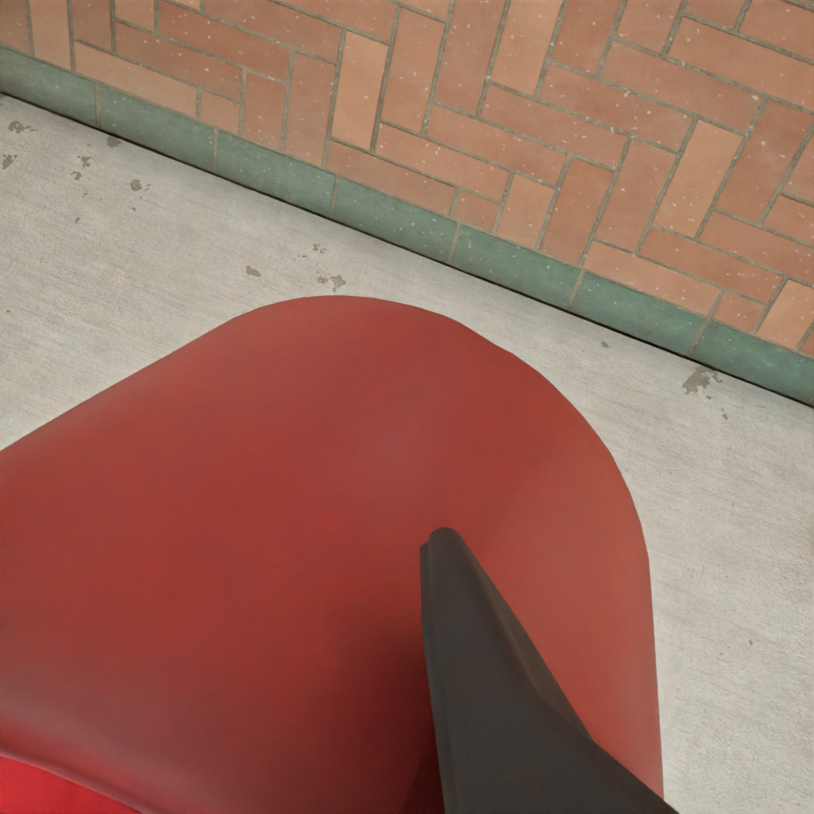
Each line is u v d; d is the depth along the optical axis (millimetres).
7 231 1660
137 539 113
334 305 173
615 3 1352
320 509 124
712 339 1674
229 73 1603
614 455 1629
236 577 111
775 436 1677
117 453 129
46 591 105
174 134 1718
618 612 148
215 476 125
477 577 103
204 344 164
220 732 95
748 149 1434
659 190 1519
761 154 1433
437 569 106
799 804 1442
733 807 1430
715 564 1574
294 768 96
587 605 141
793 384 1687
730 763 1454
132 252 1672
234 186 1747
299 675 104
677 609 1538
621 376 1688
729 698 1492
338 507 125
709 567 1571
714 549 1584
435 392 153
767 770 1456
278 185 1724
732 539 1594
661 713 1472
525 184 1580
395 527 126
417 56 1487
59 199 1696
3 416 1533
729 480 1635
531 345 1692
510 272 1704
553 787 76
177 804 90
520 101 1488
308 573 115
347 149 1633
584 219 1591
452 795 82
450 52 1467
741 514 1613
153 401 142
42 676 96
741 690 1499
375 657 110
